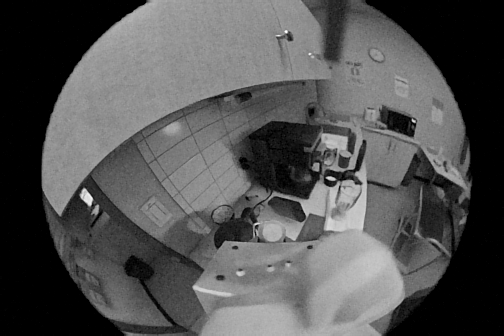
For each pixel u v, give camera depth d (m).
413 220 0.780
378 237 1.010
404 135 0.927
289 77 0.248
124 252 0.908
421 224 0.429
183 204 0.453
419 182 1.228
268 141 0.542
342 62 1.103
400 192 1.302
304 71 0.318
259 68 0.164
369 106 1.328
